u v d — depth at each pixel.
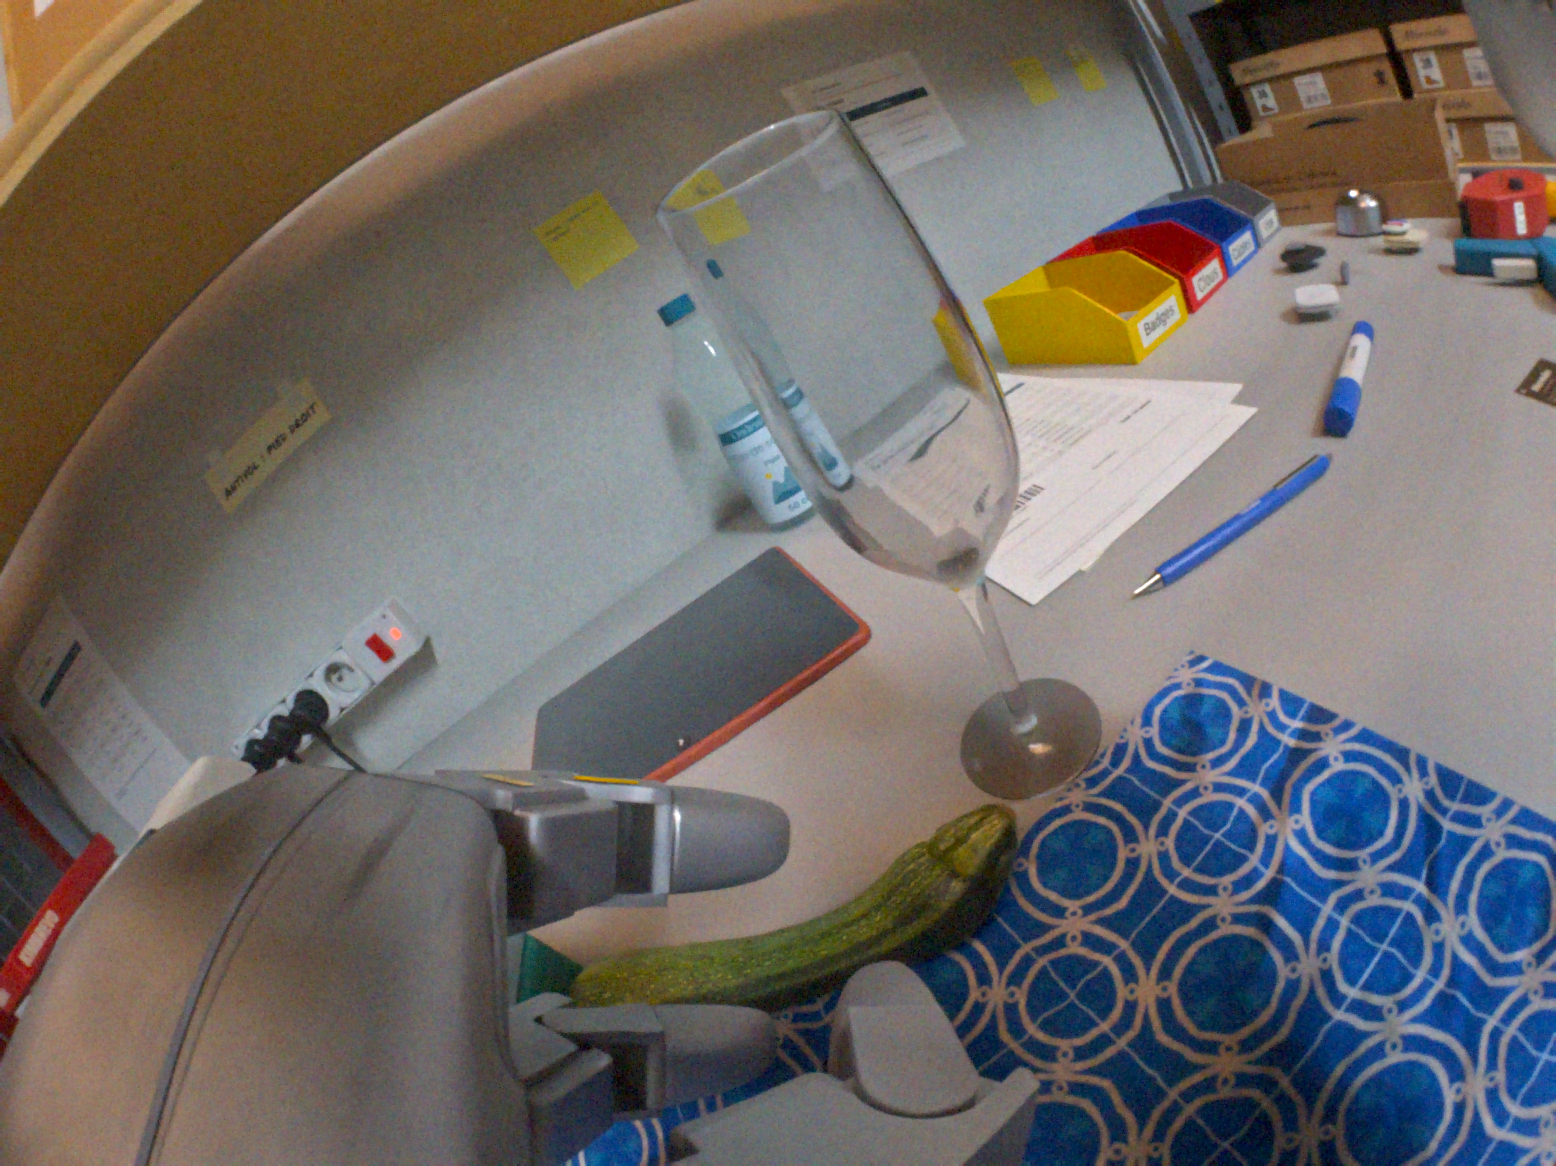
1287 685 0.144
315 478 0.433
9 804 0.258
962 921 0.131
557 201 0.453
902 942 0.134
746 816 0.114
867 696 0.271
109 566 0.345
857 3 0.483
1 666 0.270
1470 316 0.173
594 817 0.090
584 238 0.472
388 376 0.439
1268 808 0.118
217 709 0.427
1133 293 0.444
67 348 0.194
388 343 0.432
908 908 0.136
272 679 0.450
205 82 0.142
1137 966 0.109
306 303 0.389
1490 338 0.151
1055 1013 0.111
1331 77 0.419
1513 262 0.140
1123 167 0.677
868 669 0.287
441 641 0.515
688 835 0.105
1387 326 0.229
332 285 0.395
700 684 0.341
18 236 0.094
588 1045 0.084
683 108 0.466
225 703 0.431
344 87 0.241
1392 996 0.053
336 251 0.388
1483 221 0.181
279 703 0.428
